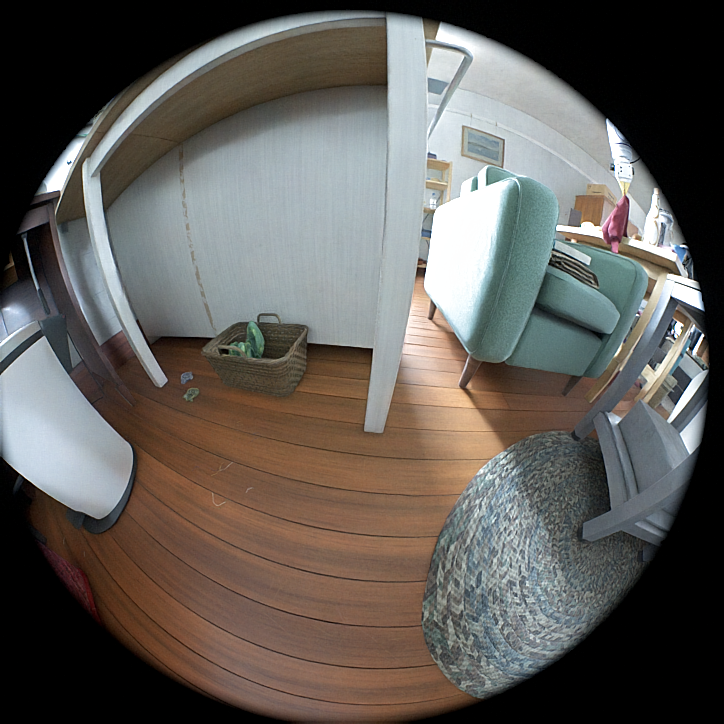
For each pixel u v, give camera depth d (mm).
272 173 312
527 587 113
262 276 503
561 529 173
